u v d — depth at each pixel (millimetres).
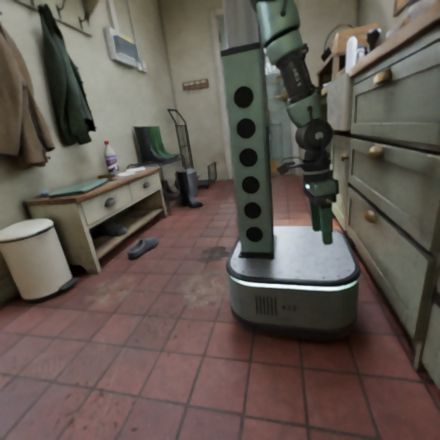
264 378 717
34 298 1204
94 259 1384
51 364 853
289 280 728
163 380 748
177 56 3170
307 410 627
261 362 769
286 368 738
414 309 642
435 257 578
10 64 1148
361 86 989
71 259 1418
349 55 1533
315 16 2713
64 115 1568
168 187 2733
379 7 2095
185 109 3384
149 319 1012
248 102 710
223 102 3228
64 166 1628
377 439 557
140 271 1394
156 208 2247
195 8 2941
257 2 478
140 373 780
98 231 1751
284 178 3258
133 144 2411
